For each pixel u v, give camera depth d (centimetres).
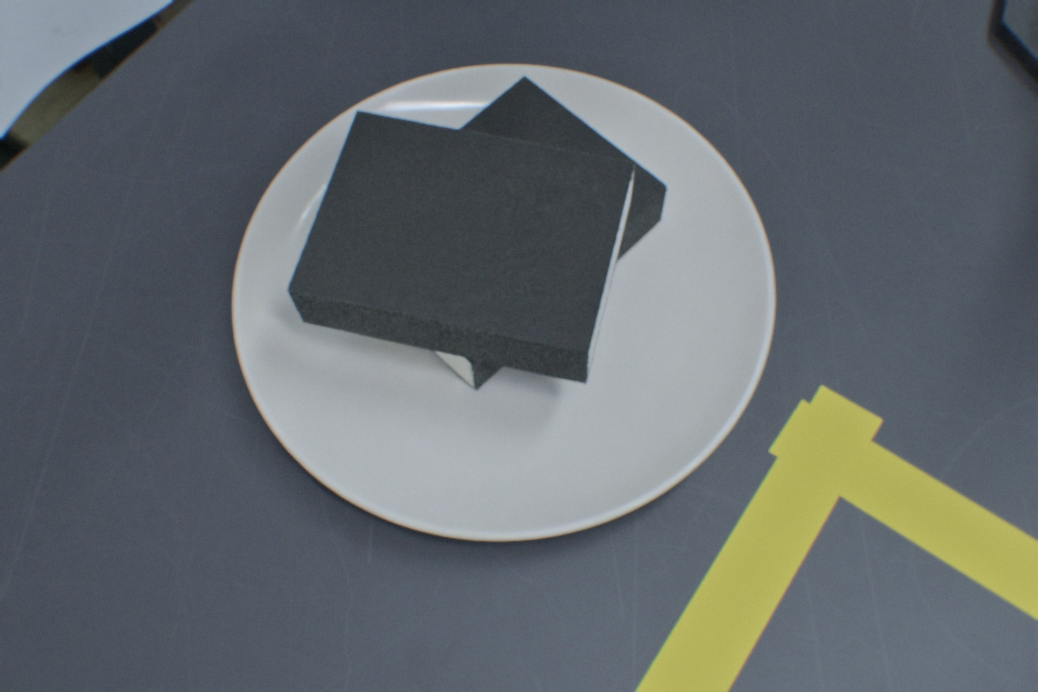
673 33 44.1
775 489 35.0
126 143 42.1
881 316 37.9
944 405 36.3
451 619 33.4
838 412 36.2
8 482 35.7
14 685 32.7
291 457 35.9
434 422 35.6
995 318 37.8
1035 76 42.4
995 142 41.2
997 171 40.6
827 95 42.4
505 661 32.7
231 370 37.4
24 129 116.9
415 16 44.8
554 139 37.4
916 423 36.0
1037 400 36.3
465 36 44.2
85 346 38.0
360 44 44.1
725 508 34.8
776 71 43.0
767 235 39.5
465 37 44.2
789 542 34.2
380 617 33.4
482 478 34.6
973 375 36.8
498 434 35.3
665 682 32.3
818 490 35.0
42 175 41.4
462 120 41.0
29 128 117.0
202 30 44.7
